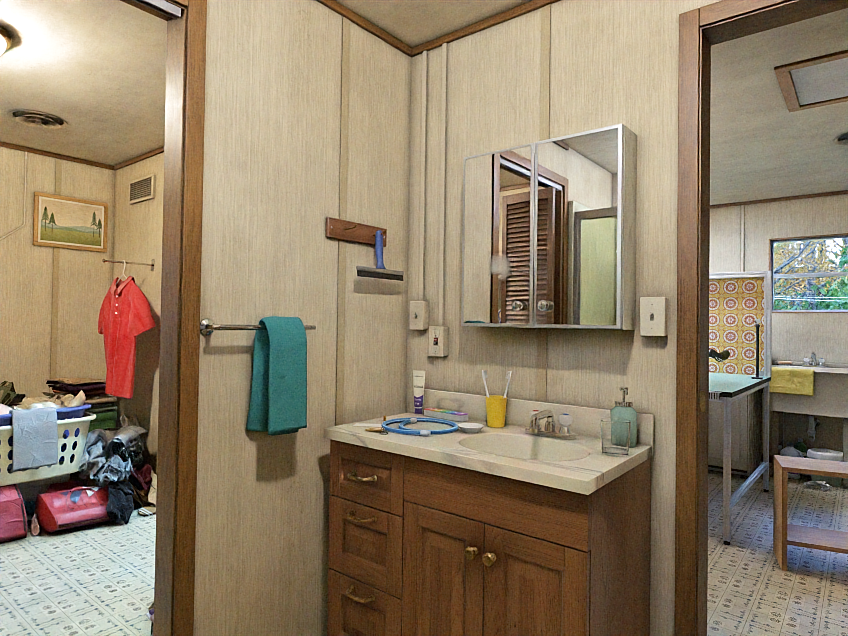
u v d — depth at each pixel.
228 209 1.623
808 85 2.536
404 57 2.243
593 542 1.286
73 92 2.750
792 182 4.252
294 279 1.811
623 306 1.596
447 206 2.141
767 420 3.898
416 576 1.573
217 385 1.596
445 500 1.515
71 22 2.097
